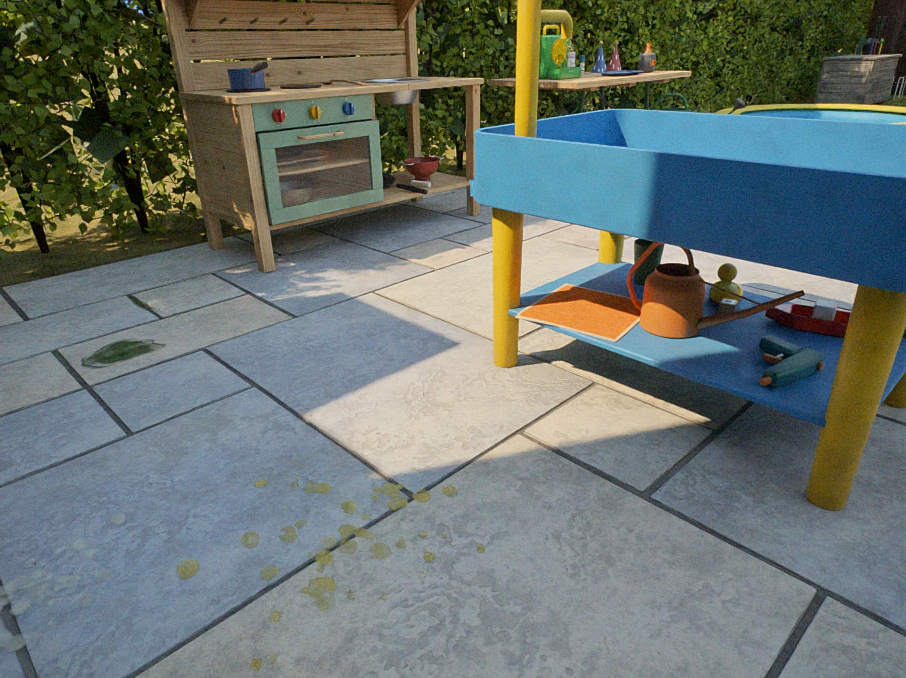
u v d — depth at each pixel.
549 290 1.542
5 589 0.922
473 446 1.216
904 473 1.116
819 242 0.878
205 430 1.289
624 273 1.642
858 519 1.014
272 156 2.053
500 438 1.239
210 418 1.330
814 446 1.195
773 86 6.545
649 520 1.019
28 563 0.966
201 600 0.894
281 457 1.199
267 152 2.037
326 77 2.584
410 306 1.885
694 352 1.221
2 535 1.024
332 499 1.084
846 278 0.868
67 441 1.265
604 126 1.636
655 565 0.932
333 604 0.880
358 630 0.840
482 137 1.270
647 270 1.536
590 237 2.486
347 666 0.793
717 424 1.268
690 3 4.983
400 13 2.714
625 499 1.067
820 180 0.854
